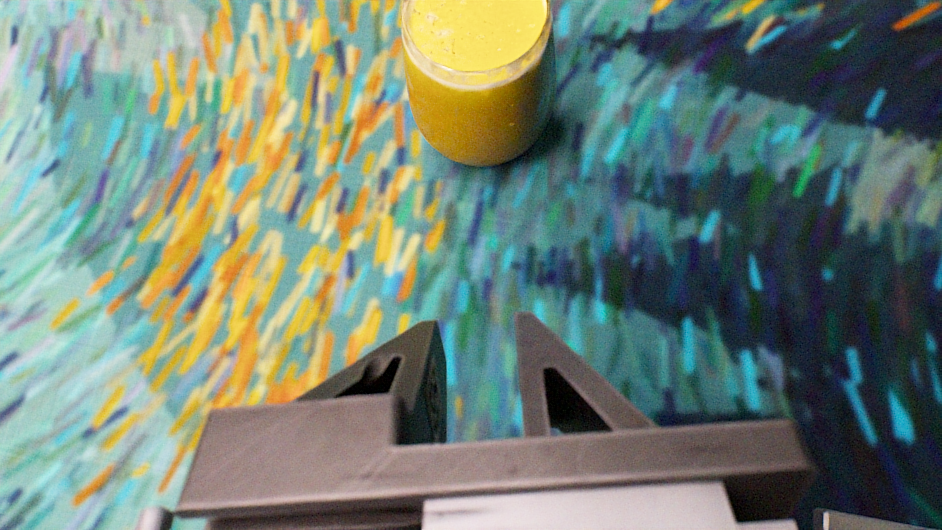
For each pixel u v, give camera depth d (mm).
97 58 390
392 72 374
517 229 344
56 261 357
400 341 126
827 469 303
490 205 348
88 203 365
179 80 382
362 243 347
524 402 116
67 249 358
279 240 351
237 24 389
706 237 336
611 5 375
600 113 358
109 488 322
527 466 80
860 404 309
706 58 362
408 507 88
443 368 139
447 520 78
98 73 387
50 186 369
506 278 337
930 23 359
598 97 361
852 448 304
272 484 82
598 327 327
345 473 82
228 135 370
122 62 388
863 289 323
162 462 324
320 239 350
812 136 346
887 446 303
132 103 380
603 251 337
